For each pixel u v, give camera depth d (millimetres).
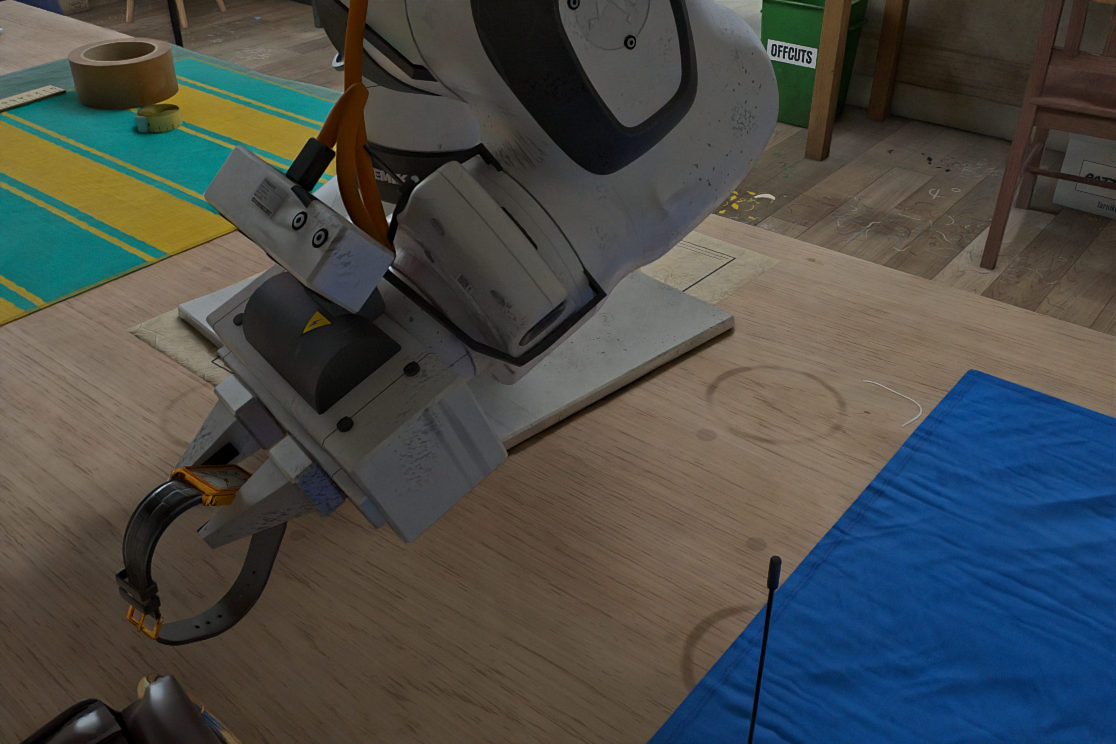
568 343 705
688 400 667
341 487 378
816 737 451
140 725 252
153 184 961
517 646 496
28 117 1114
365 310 399
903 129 3627
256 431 426
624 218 425
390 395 376
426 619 510
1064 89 2568
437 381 373
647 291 766
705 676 479
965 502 580
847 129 3628
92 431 642
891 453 620
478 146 413
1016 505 578
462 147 623
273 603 520
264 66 4269
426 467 379
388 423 367
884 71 3596
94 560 546
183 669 485
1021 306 2580
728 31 434
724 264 825
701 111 428
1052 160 3383
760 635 500
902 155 3423
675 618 510
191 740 244
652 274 811
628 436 635
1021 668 481
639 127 395
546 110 382
